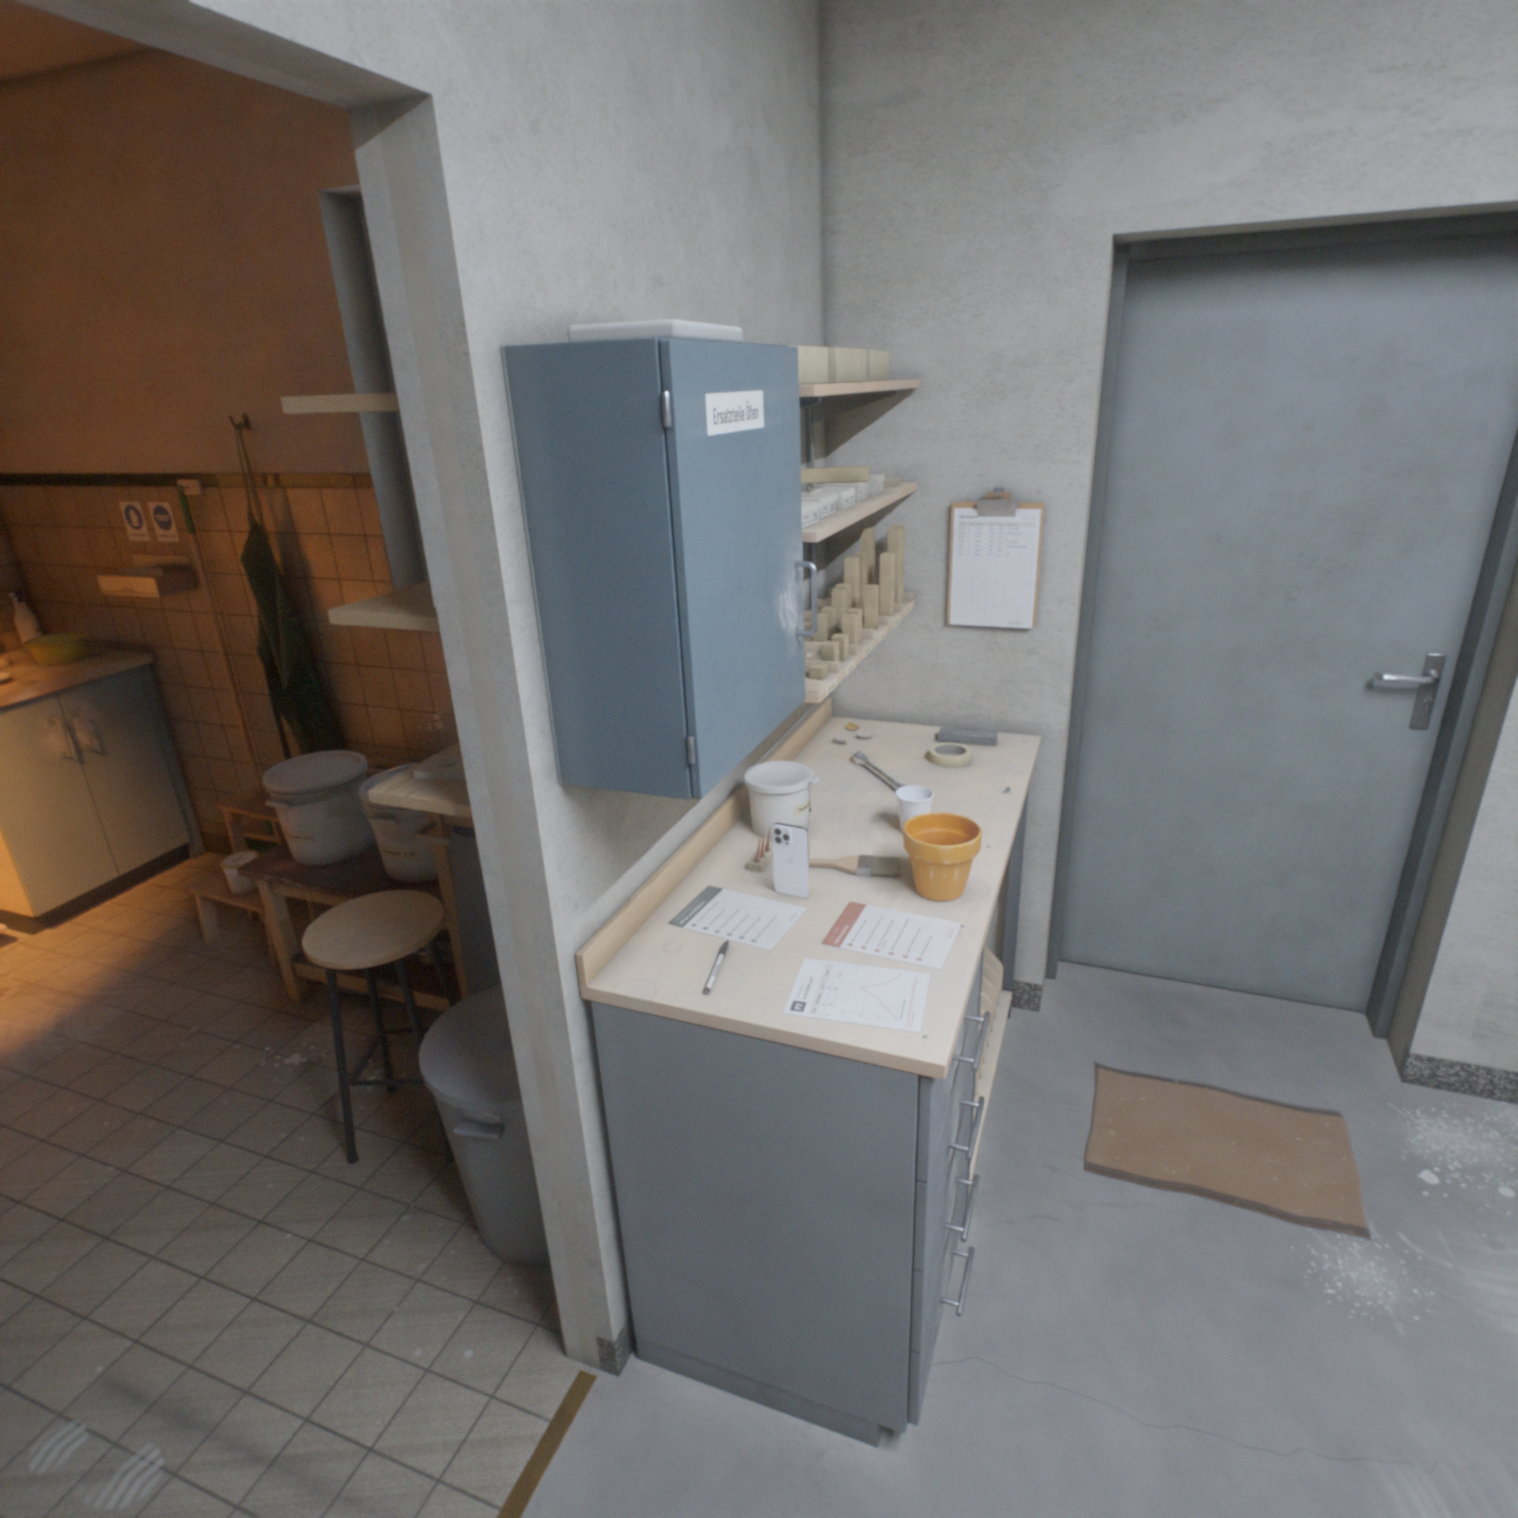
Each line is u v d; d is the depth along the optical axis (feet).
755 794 6.284
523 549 4.057
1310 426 7.324
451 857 7.572
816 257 7.129
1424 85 5.689
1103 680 8.627
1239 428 7.501
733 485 4.202
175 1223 7.118
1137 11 6.045
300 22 2.765
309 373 9.406
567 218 4.104
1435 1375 5.732
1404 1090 7.974
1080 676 8.346
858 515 6.038
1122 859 9.207
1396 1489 5.161
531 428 3.851
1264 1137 7.512
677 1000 4.733
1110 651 8.508
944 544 7.761
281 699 11.150
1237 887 8.897
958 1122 5.606
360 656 10.590
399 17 3.111
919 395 7.397
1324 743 8.146
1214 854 8.859
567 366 3.692
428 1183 7.398
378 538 9.870
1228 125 6.094
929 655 8.166
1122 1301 6.258
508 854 4.535
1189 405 7.566
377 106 3.373
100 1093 8.495
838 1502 5.195
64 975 10.281
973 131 6.611
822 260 7.263
